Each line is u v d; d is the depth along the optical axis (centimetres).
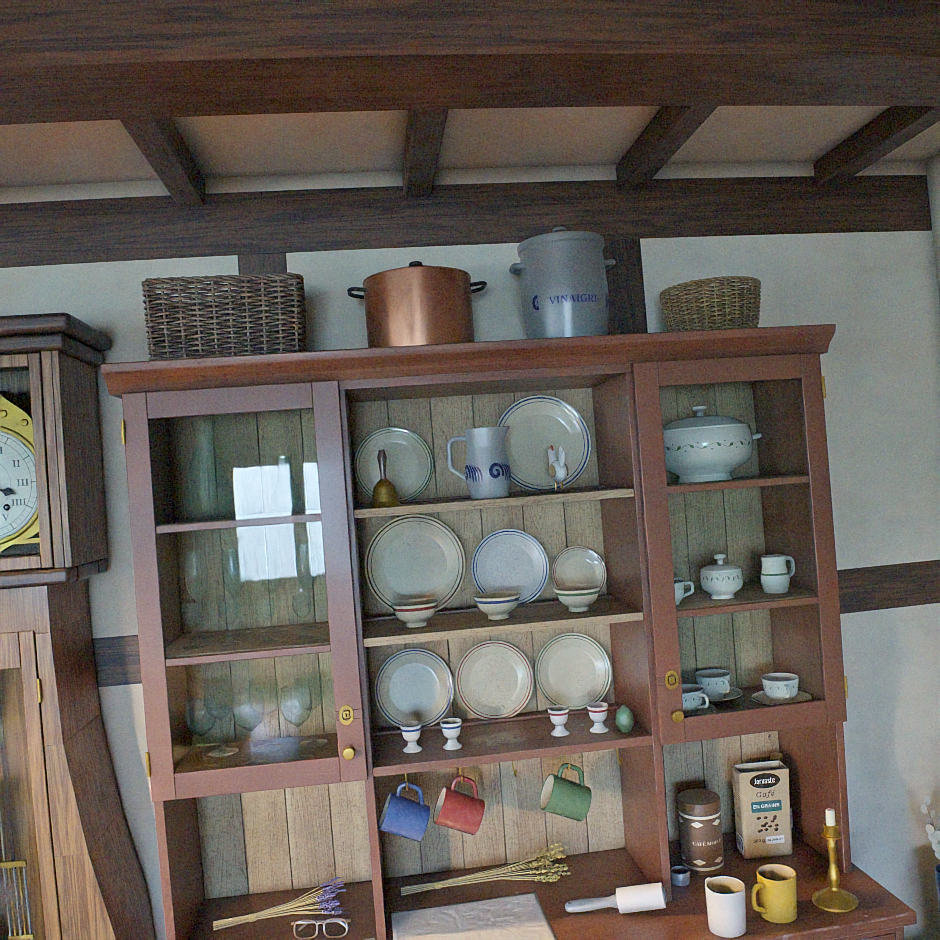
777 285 224.0
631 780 203.2
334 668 174.7
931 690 226.5
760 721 185.5
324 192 210.1
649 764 188.2
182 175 186.0
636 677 193.7
